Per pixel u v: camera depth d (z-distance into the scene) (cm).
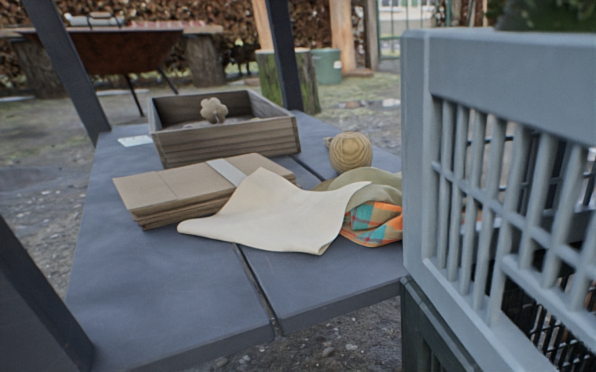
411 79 23.4
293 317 30.8
